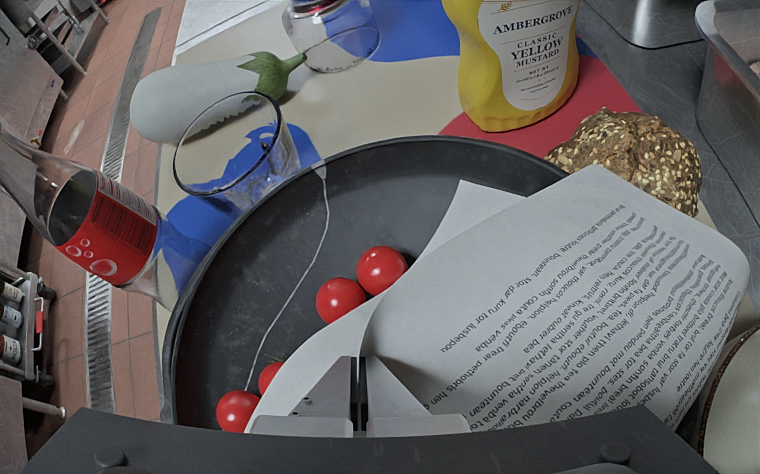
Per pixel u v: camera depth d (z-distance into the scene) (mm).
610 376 120
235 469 58
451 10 220
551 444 66
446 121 324
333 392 111
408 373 147
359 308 203
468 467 61
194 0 562
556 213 174
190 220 343
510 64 247
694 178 227
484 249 161
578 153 255
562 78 277
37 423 1210
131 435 61
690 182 223
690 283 137
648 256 151
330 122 351
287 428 82
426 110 333
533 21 221
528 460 62
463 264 157
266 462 61
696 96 287
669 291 136
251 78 339
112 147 1781
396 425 85
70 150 1926
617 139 242
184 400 200
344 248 249
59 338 1360
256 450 64
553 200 181
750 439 167
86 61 2473
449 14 227
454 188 237
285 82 361
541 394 125
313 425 84
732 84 202
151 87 323
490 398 132
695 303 130
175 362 203
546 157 274
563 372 127
